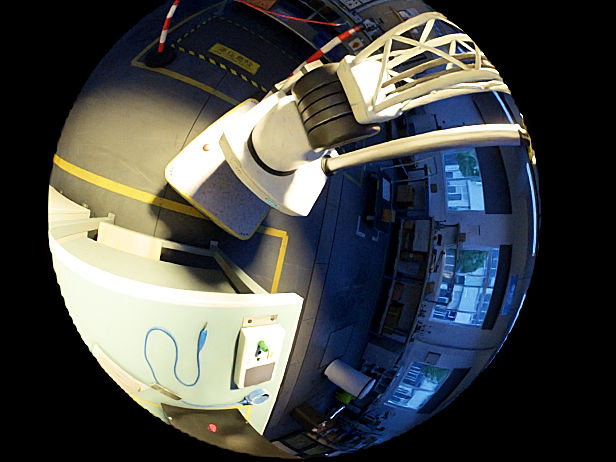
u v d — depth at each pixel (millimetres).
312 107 246
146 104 598
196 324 194
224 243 955
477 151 1968
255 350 221
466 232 2067
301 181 516
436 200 2722
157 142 685
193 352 181
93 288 93
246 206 762
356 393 1141
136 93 531
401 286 2408
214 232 917
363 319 2198
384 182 2061
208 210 649
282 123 333
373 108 187
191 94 774
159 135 687
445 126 2594
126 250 468
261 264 1115
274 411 1083
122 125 521
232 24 831
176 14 419
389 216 1889
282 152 360
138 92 539
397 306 2389
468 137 213
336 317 1706
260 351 225
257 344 223
